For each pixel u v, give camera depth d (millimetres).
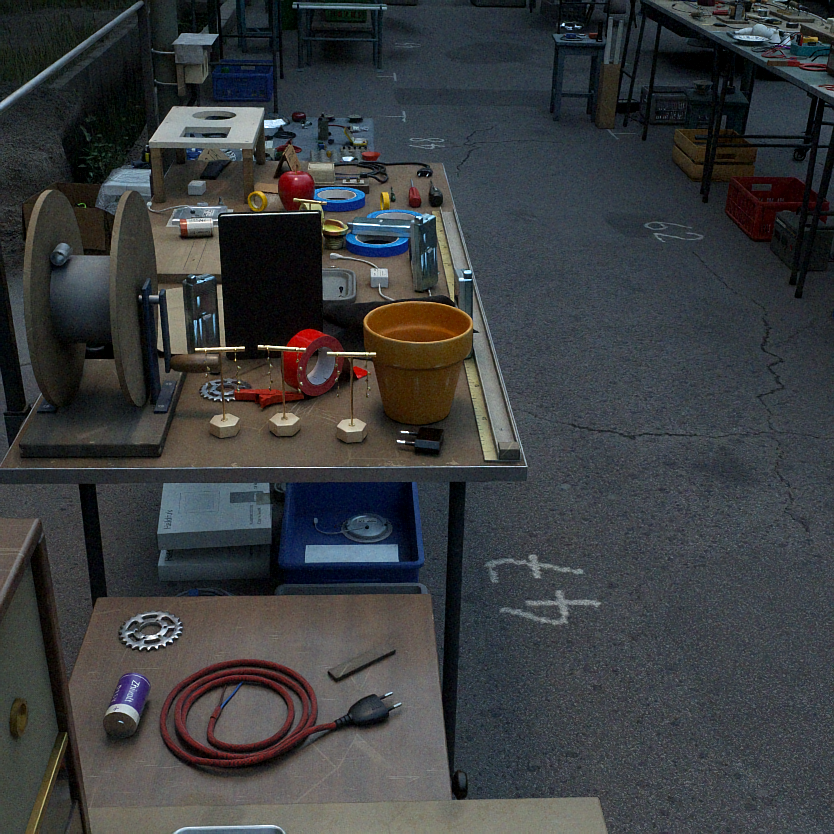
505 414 1473
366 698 1151
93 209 4055
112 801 1036
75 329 1350
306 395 1516
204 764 1069
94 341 1376
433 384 1405
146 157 5414
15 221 4490
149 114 2408
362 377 1572
